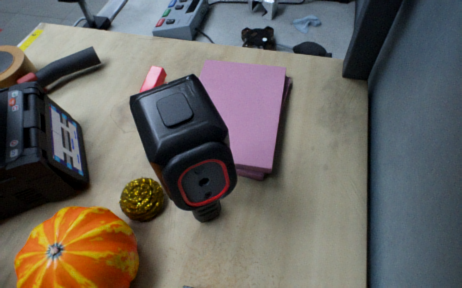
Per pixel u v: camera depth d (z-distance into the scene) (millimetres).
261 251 382
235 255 382
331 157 453
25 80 534
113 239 320
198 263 379
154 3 987
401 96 382
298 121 496
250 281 363
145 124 227
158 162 212
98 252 298
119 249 319
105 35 671
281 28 864
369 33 463
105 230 316
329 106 510
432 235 248
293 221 401
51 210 435
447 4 301
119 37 663
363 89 526
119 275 317
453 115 251
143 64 605
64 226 307
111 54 631
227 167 231
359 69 522
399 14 457
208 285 364
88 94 567
